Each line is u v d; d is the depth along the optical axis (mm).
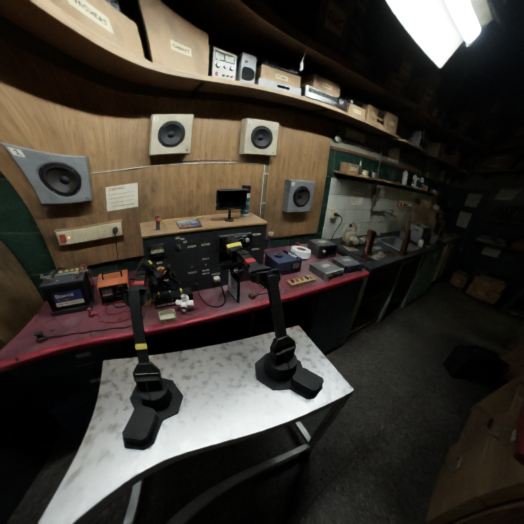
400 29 1341
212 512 955
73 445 1136
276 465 1143
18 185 938
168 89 1080
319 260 1889
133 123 1061
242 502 986
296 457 1194
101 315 1028
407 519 1032
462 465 979
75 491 517
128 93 983
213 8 892
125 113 1016
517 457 670
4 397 913
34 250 1072
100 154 1042
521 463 669
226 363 978
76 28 709
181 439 622
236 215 1467
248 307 1272
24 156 870
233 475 982
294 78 1180
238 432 683
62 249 1128
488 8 997
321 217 2159
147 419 617
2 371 738
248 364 987
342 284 1630
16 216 989
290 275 1626
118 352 995
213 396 814
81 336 871
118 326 989
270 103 1434
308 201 1887
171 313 1142
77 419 1023
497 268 3244
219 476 1063
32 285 1114
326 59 1151
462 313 2780
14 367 747
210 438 645
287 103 1435
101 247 1273
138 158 1176
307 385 844
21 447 986
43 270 1130
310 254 1978
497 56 2347
